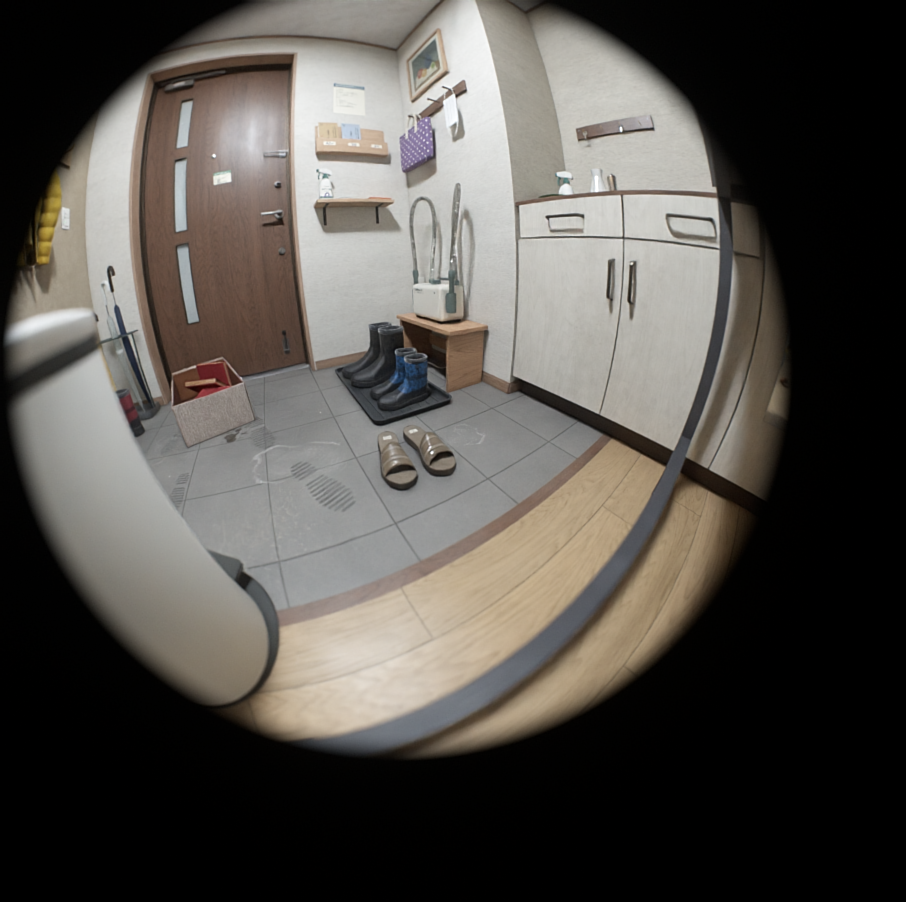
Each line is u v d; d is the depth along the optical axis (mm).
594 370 784
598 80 561
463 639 312
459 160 1077
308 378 1527
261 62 859
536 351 1015
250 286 1464
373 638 326
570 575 386
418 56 959
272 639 293
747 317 278
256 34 673
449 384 1241
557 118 874
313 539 551
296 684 221
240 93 961
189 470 751
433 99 1049
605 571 225
